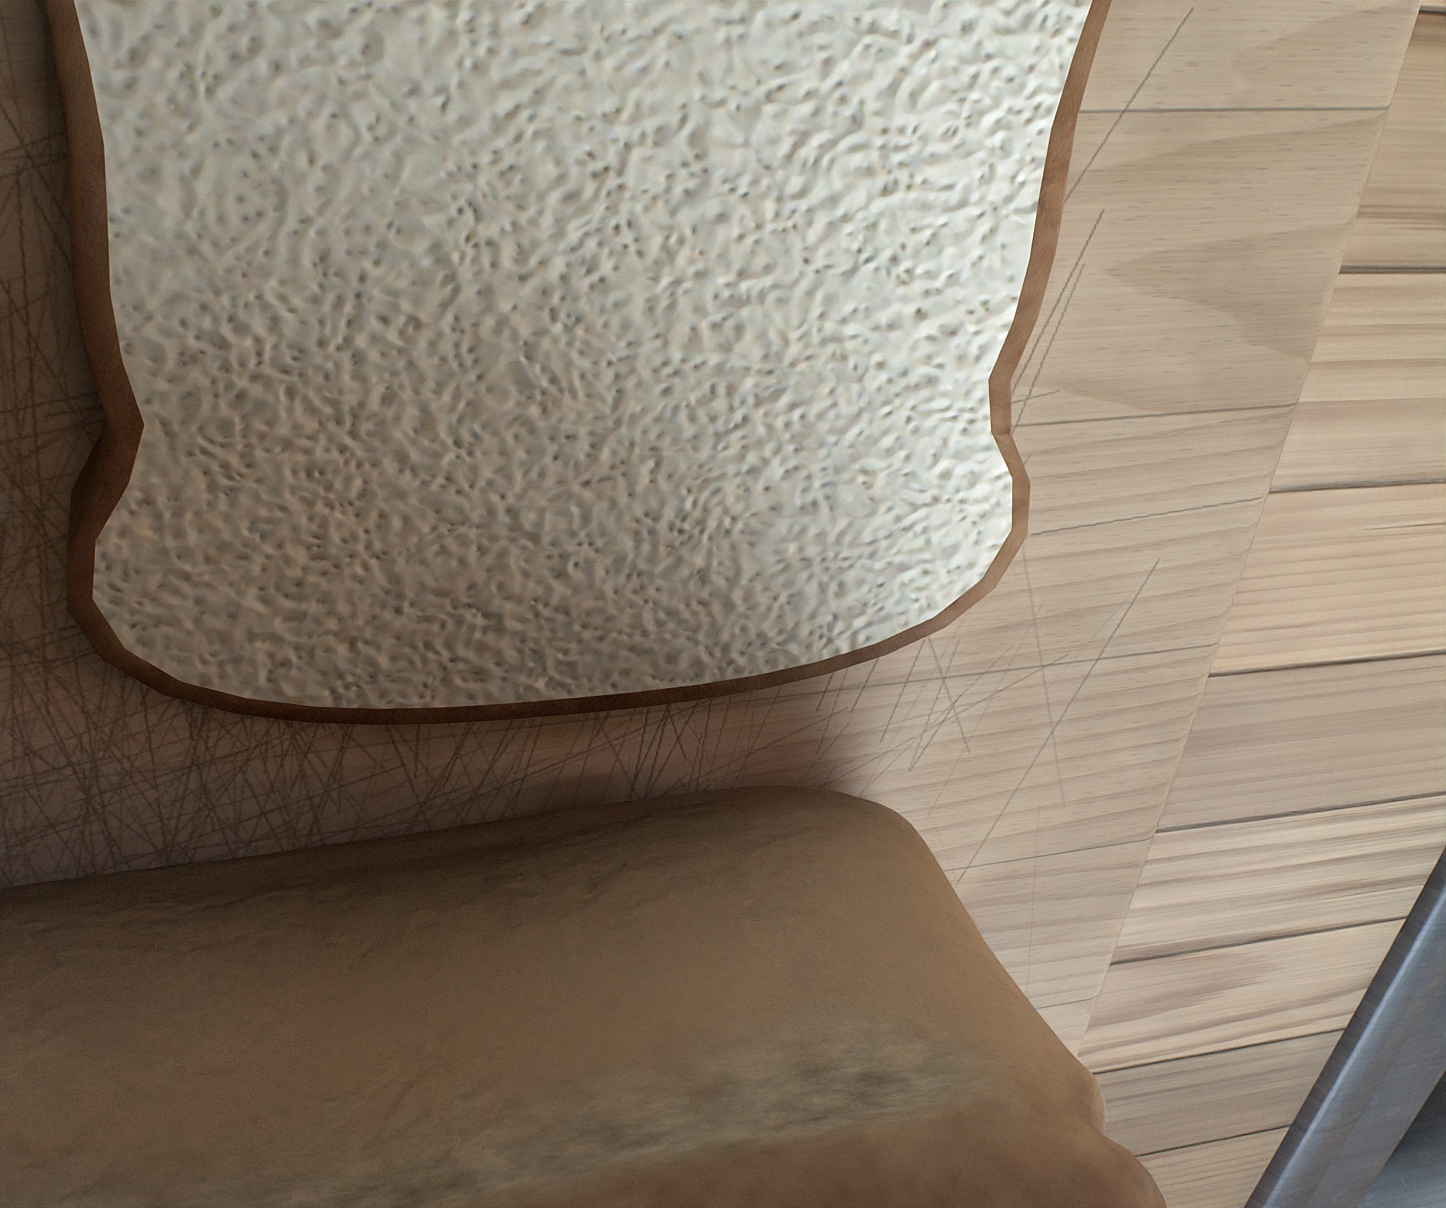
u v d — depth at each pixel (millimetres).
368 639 191
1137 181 192
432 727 220
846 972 188
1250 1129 397
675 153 162
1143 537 229
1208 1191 413
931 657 234
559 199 162
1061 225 194
